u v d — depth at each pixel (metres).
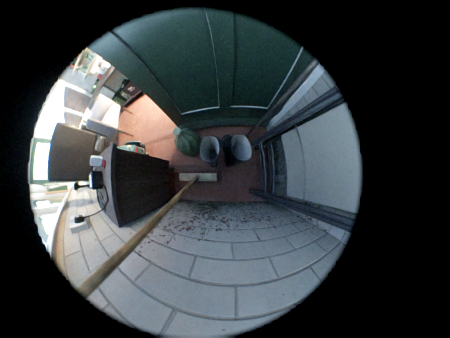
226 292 0.054
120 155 0.253
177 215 0.428
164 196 0.560
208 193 0.683
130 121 1.079
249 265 0.107
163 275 0.097
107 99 0.524
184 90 0.305
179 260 0.149
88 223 0.156
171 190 0.788
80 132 0.186
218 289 0.065
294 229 0.150
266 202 0.493
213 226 0.319
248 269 0.096
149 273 0.093
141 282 0.063
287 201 0.216
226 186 0.640
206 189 0.688
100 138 0.376
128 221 0.264
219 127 0.651
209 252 0.179
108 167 0.214
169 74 0.199
